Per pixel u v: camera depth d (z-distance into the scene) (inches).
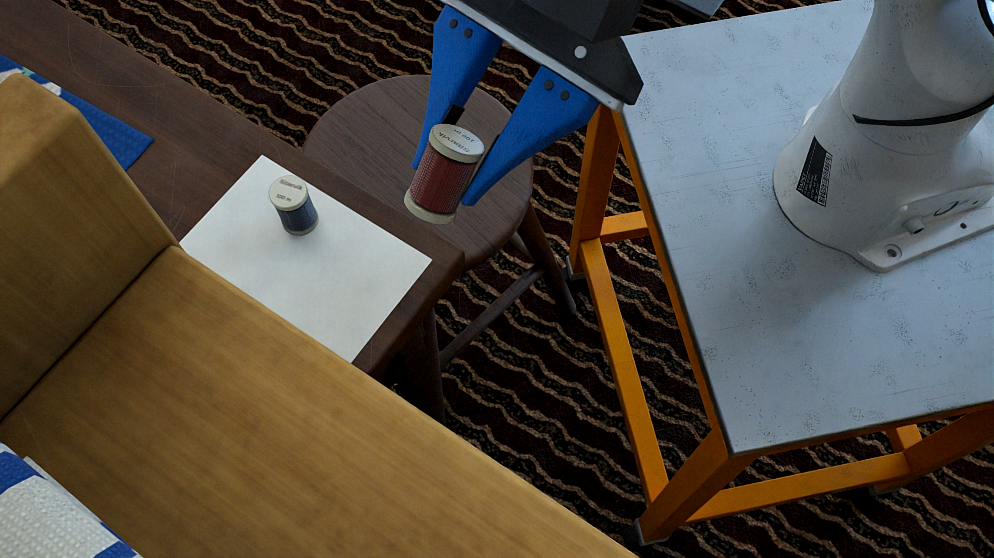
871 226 29.98
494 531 6.87
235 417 7.28
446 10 16.60
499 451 52.77
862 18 36.55
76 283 7.24
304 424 7.25
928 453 42.18
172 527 6.89
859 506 51.25
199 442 7.19
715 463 30.72
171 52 66.39
